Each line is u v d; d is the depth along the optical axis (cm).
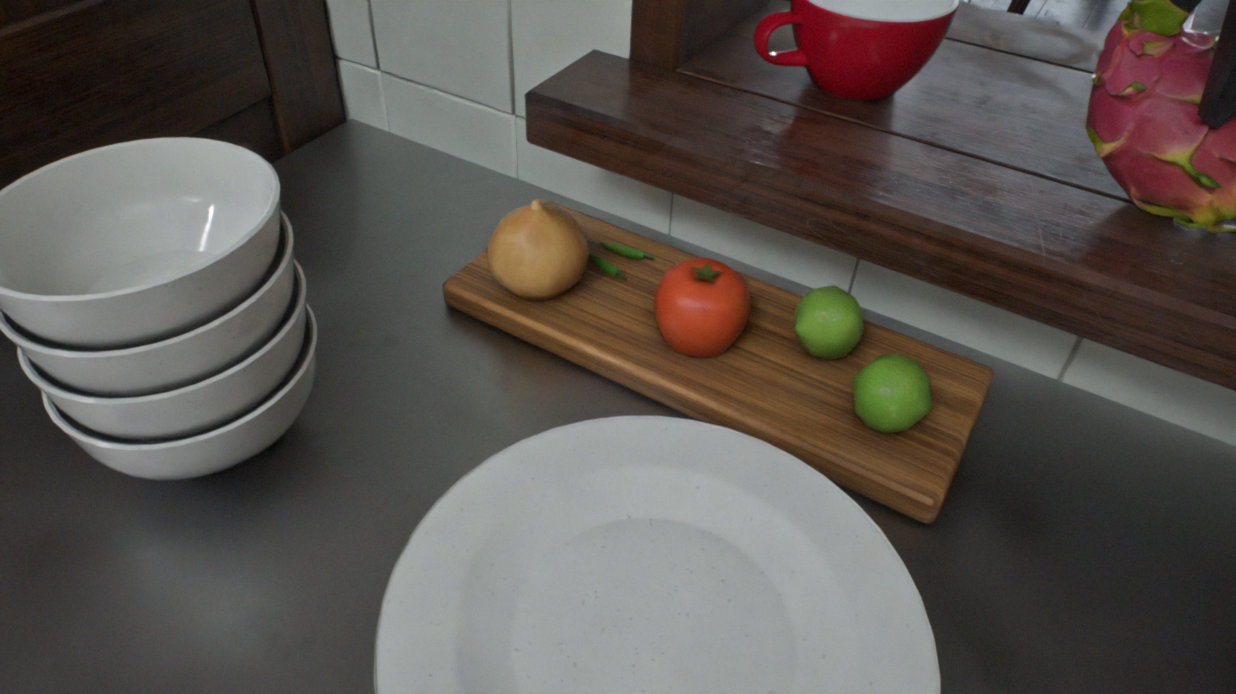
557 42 65.9
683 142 53.5
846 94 57.4
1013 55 64.1
